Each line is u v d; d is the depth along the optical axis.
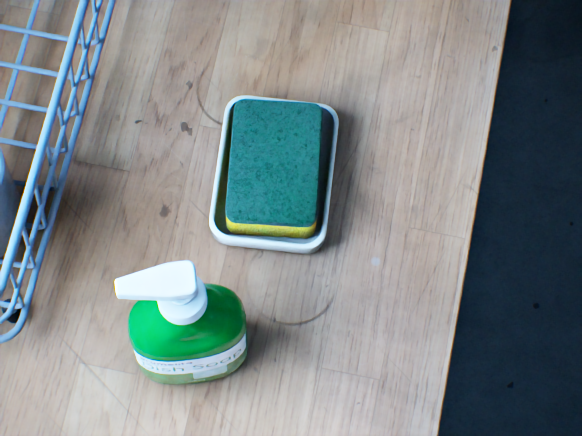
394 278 1.021
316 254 1.027
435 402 0.989
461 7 1.099
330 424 0.983
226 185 1.040
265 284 1.018
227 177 1.043
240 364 0.983
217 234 1.013
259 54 1.083
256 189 1.006
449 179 1.048
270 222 0.998
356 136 1.060
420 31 1.092
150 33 1.089
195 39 1.088
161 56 1.082
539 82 2.087
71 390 0.990
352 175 1.049
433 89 1.074
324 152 1.050
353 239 1.031
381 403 0.989
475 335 1.950
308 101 1.070
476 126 1.064
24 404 0.986
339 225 1.035
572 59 2.101
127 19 1.093
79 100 1.069
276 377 0.994
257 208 1.001
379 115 1.066
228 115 1.046
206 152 1.054
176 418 0.984
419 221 1.037
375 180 1.048
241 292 1.016
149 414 0.984
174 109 1.067
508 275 1.982
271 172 1.010
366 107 1.069
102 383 0.992
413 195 1.044
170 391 0.990
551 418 1.910
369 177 1.048
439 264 1.025
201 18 1.094
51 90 1.071
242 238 1.012
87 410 0.985
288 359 0.999
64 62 0.941
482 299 1.969
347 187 1.046
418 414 0.986
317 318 1.010
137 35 1.088
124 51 1.083
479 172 1.051
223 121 1.045
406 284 1.019
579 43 2.111
